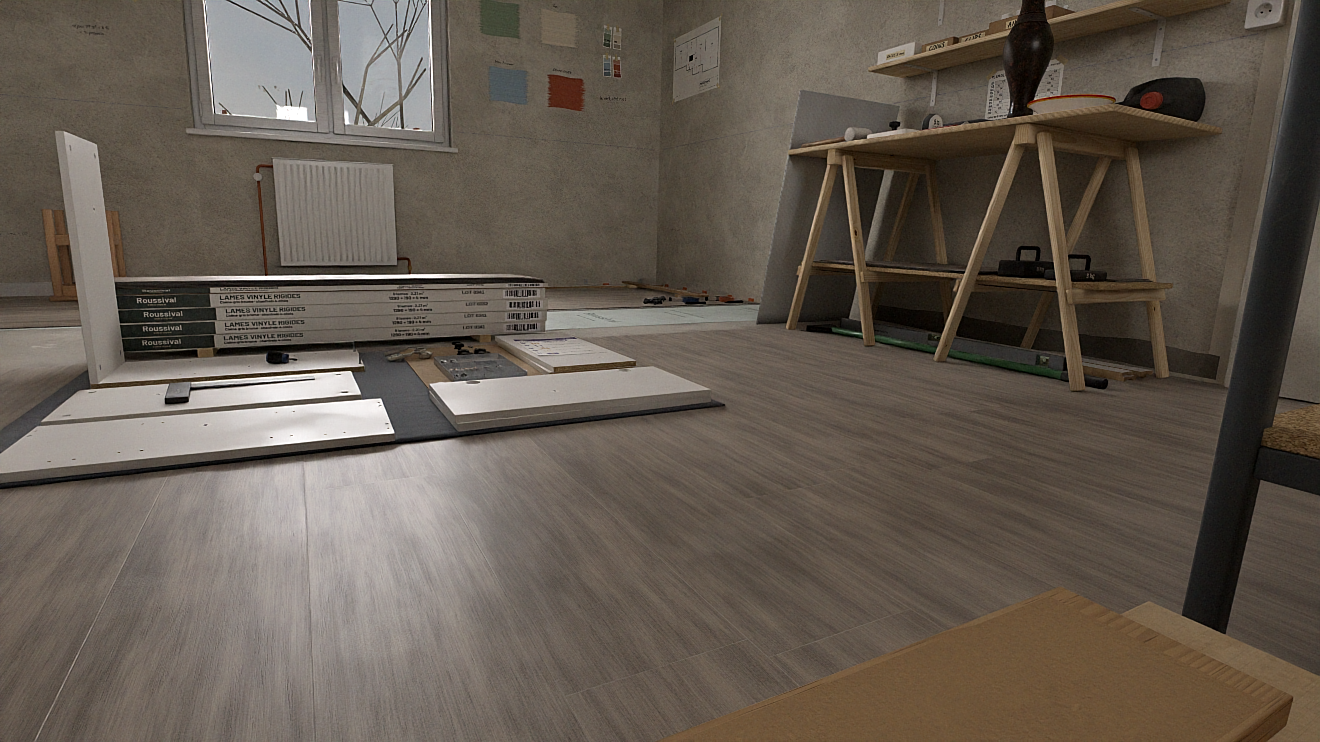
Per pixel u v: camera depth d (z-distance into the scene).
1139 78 2.106
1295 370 1.780
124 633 0.643
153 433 1.189
